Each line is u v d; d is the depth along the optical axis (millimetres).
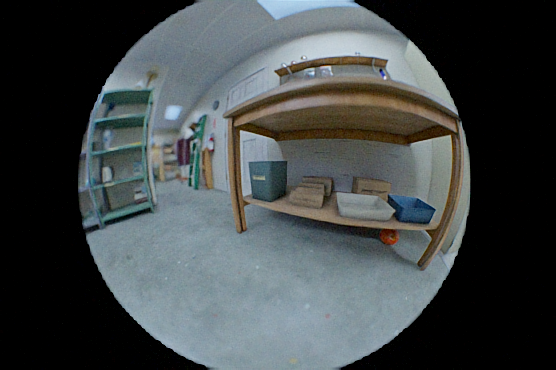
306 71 708
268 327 150
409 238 341
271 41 743
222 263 462
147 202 804
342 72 576
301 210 577
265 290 329
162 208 980
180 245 506
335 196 773
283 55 831
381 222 340
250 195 850
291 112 580
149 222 612
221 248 581
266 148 1254
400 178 552
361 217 405
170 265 318
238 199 733
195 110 2421
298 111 559
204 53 703
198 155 1960
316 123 743
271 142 1220
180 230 667
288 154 1138
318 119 655
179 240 550
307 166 1054
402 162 518
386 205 388
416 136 289
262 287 345
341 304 199
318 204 580
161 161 3304
